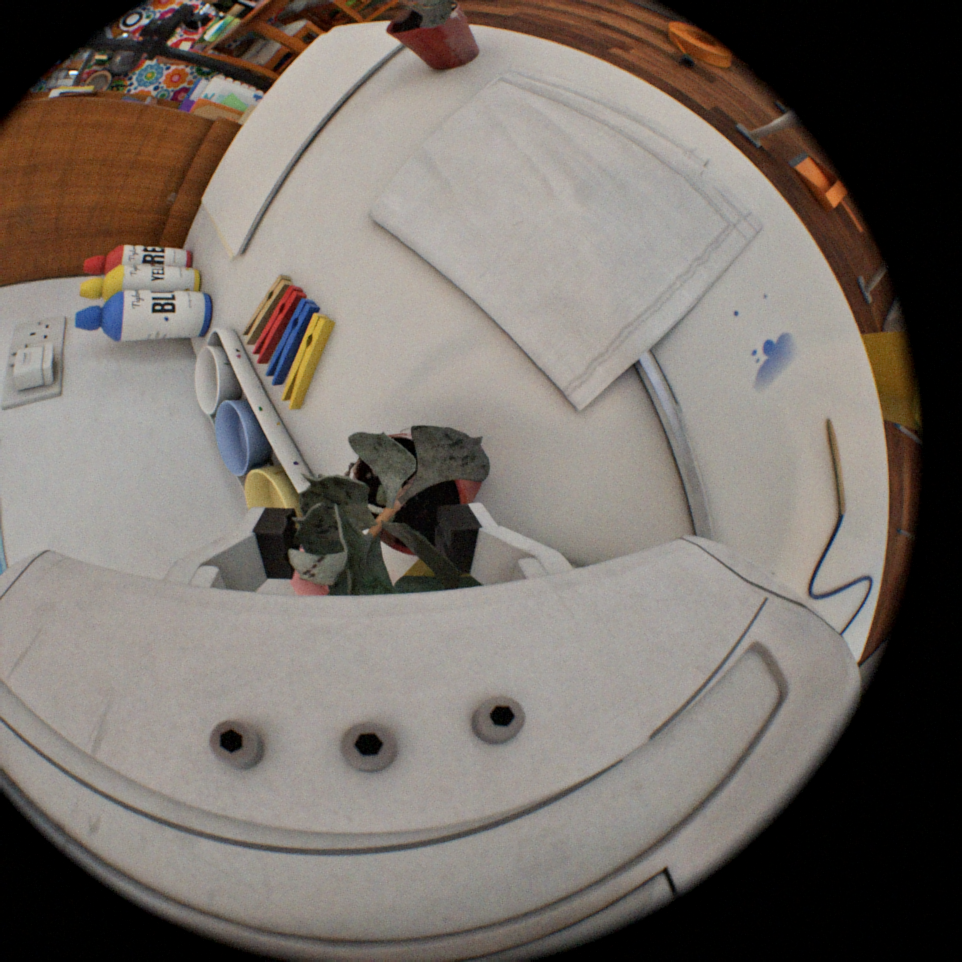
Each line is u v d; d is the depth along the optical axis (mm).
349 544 68
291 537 90
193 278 273
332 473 214
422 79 94
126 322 193
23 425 132
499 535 78
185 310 245
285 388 209
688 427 91
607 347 99
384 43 79
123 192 176
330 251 171
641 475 108
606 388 110
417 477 104
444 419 158
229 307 253
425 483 103
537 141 83
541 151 85
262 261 212
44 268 152
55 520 139
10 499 103
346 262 167
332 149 147
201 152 199
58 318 182
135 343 278
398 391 169
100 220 182
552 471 132
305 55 111
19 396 127
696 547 50
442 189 118
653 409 99
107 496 191
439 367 152
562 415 124
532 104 72
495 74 72
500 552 77
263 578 79
